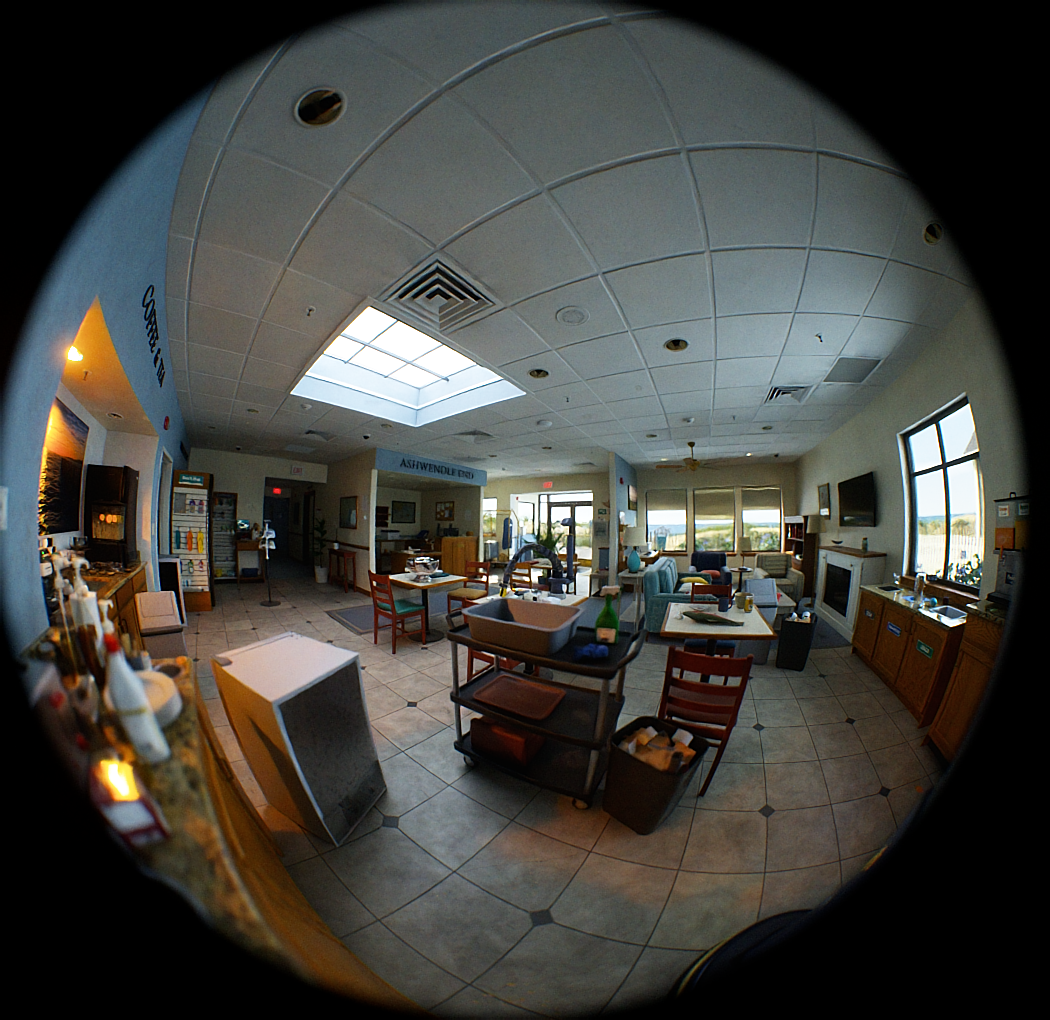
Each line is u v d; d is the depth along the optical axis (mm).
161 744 149
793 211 417
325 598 4480
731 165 373
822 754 623
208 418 2640
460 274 1303
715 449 4550
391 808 854
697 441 4210
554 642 1107
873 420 1546
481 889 453
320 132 292
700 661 970
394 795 949
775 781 658
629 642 1153
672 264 1069
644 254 1050
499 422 3913
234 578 4249
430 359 3501
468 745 1298
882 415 1346
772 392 2374
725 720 908
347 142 388
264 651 846
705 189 552
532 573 8330
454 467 6740
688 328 1591
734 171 395
